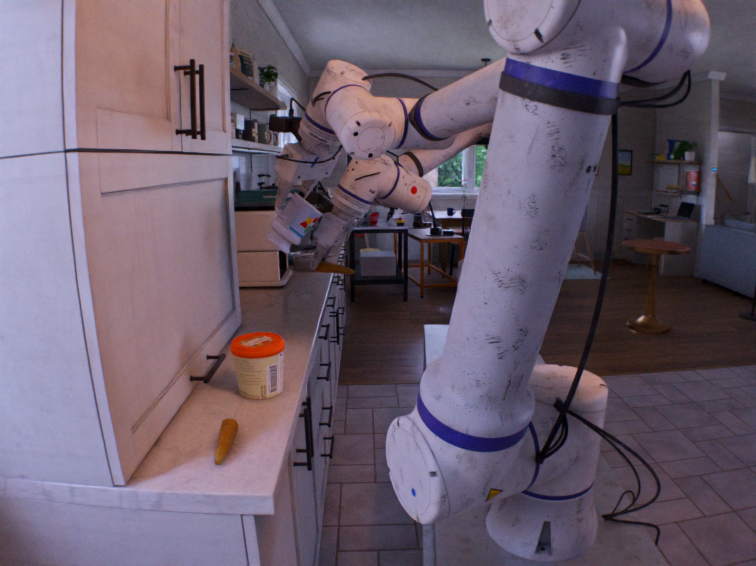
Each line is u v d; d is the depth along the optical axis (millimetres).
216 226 1339
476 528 892
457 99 836
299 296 1918
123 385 766
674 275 6598
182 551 773
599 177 7557
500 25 466
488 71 762
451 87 859
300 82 6317
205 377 1086
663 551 1753
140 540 767
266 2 3754
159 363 938
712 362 3593
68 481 739
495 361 605
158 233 944
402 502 760
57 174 633
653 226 7247
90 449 726
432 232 5637
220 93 1350
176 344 1033
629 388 3233
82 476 737
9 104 608
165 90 954
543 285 558
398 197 1355
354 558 1830
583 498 804
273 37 4332
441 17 4422
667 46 465
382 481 2329
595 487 993
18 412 710
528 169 499
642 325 4388
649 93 7280
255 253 2003
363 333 4424
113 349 738
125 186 782
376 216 5465
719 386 3174
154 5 865
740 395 3016
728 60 5085
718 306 5100
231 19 2892
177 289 1046
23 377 697
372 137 944
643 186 7607
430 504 678
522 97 477
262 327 1555
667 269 6575
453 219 6279
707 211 6257
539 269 546
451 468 670
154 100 903
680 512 1971
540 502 799
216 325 1330
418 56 6187
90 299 676
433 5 4060
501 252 547
